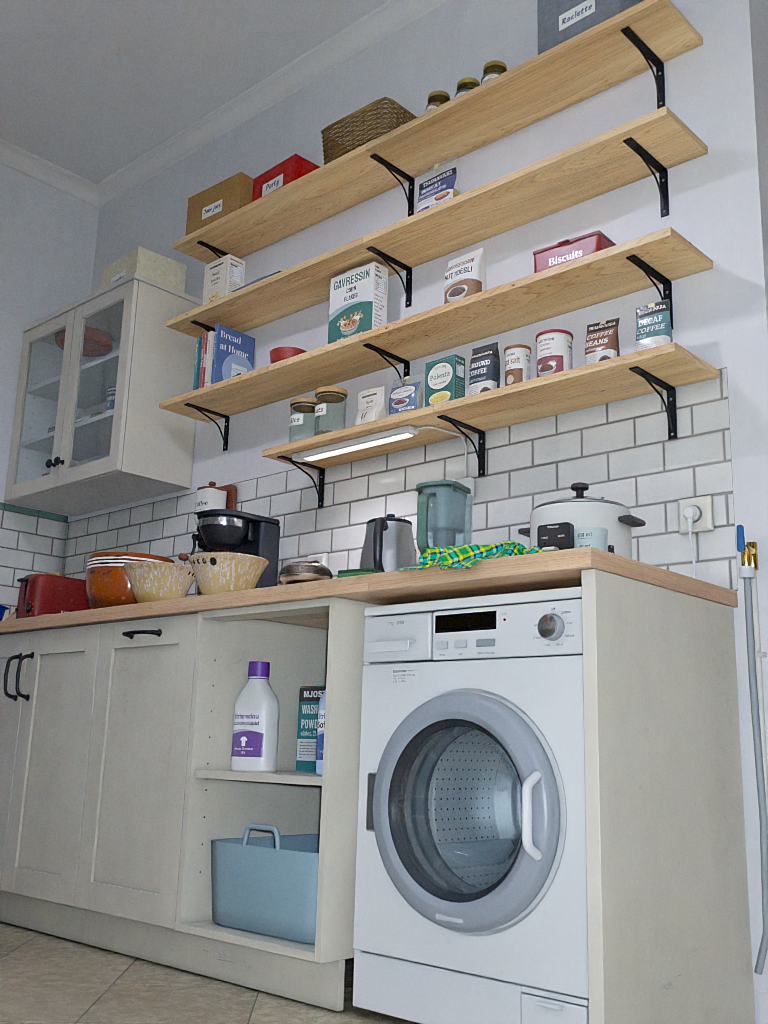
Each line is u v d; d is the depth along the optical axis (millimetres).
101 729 2812
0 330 4228
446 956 1984
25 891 2913
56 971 2438
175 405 3590
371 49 3543
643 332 2422
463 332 2891
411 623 2199
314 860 2237
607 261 2453
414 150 3109
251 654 2706
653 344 2388
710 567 2335
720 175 2515
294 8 3473
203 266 4000
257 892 2337
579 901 1816
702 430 2414
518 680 1992
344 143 3228
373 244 3048
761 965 2056
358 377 3268
